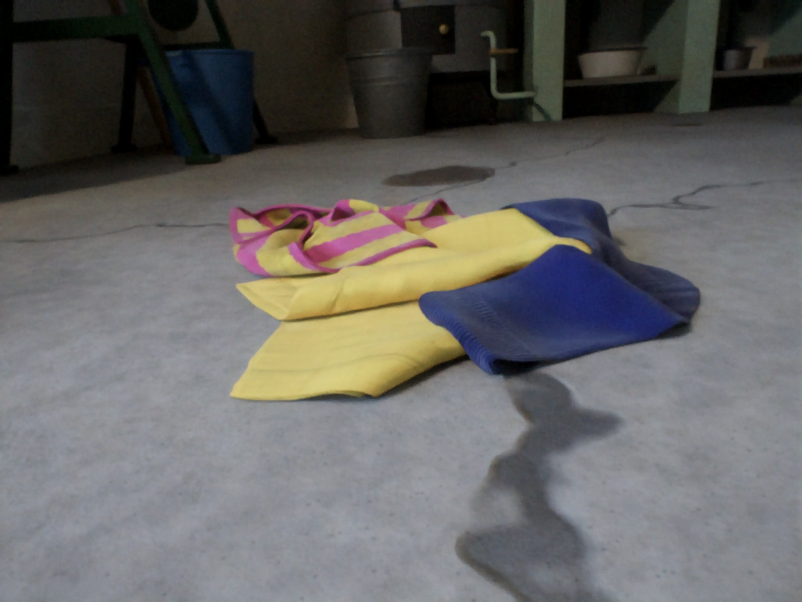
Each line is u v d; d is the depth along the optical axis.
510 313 0.287
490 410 0.224
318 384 0.239
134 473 0.198
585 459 0.191
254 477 0.192
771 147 1.000
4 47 1.264
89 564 0.158
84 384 0.266
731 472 0.180
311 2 2.556
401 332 0.287
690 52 2.157
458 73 2.005
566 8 2.539
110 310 0.365
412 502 0.175
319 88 2.665
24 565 0.160
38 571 0.157
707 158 0.908
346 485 0.185
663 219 0.520
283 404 0.237
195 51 1.430
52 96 1.681
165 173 1.168
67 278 0.443
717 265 0.382
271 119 2.693
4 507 0.184
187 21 1.815
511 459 0.193
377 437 0.210
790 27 2.399
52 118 1.643
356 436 0.212
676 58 2.223
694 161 0.883
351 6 2.075
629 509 0.167
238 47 2.620
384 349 0.252
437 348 0.256
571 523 0.163
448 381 0.248
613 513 0.166
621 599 0.138
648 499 0.171
